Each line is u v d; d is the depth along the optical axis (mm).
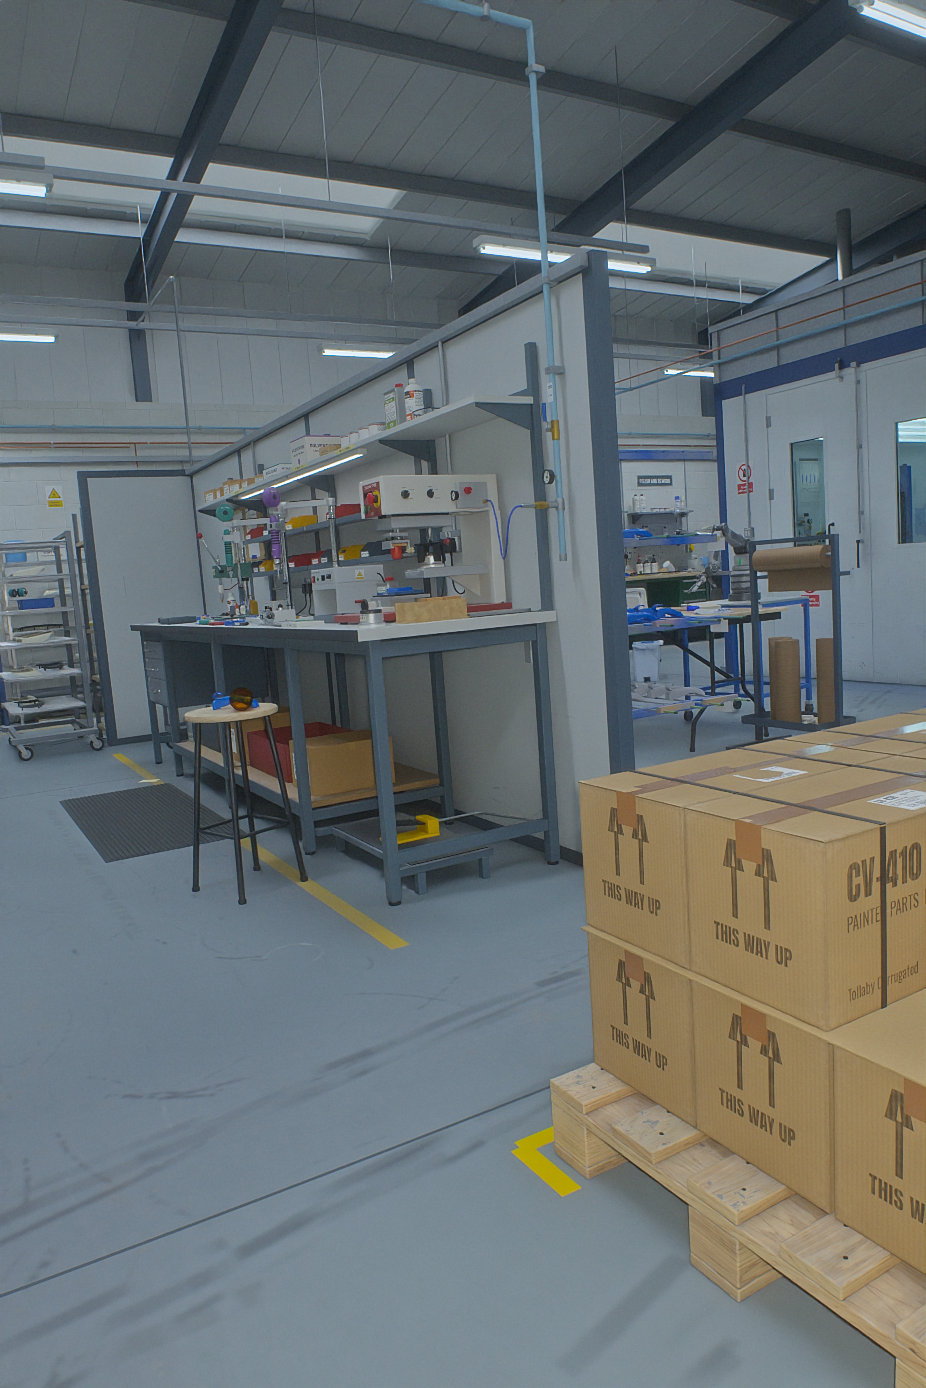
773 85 7014
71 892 3475
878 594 7228
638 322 12490
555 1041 2111
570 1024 2186
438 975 2514
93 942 2940
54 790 5463
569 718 3305
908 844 1292
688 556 13062
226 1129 1850
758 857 1307
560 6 6429
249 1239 1524
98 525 6856
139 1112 1933
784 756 1730
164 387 9568
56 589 9098
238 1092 1988
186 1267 1467
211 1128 1857
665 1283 1363
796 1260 1204
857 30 6962
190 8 5781
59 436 9006
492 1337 1287
